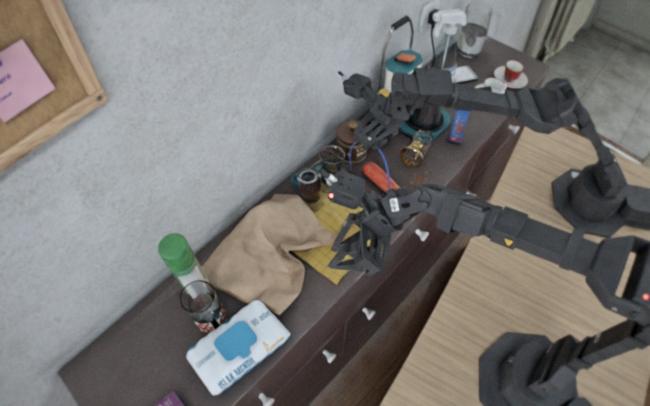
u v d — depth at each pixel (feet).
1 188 1.771
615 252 1.528
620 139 7.316
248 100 2.758
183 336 2.868
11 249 1.977
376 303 4.192
